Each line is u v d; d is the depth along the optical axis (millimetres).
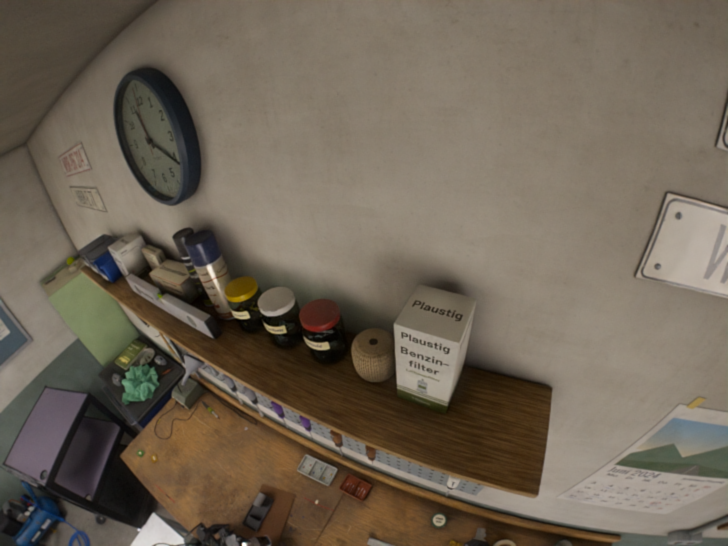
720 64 130
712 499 407
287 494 1127
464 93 270
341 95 326
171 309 644
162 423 1410
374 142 346
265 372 523
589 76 206
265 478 1191
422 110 300
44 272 1532
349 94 322
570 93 223
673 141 194
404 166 349
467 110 279
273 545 937
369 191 391
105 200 861
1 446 1125
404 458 391
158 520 1049
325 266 515
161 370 1667
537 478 328
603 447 477
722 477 355
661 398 351
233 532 973
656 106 187
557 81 223
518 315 398
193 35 345
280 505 1085
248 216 530
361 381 497
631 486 514
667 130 193
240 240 586
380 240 431
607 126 223
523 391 444
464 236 368
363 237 441
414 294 402
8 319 1280
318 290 564
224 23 317
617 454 471
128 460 1200
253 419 1452
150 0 307
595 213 275
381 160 357
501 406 429
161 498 1060
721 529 436
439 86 276
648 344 320
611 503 599
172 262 740
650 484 479
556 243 317
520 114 258
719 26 111
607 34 175
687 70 152
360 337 484
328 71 313
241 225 556
